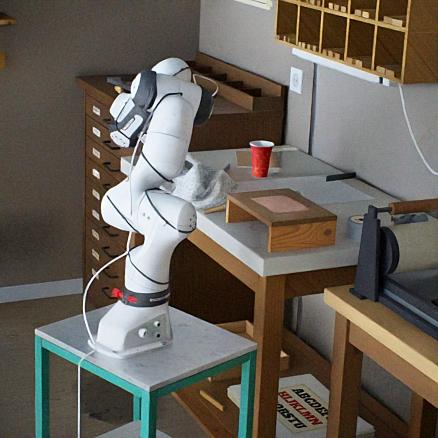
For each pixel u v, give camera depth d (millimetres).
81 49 4591
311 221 2951
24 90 4542
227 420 3462
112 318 2769
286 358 3814
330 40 3540
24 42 4483
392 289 2775
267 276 2927
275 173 3695
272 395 3050
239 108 4093
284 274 2948
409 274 2913
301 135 4037
